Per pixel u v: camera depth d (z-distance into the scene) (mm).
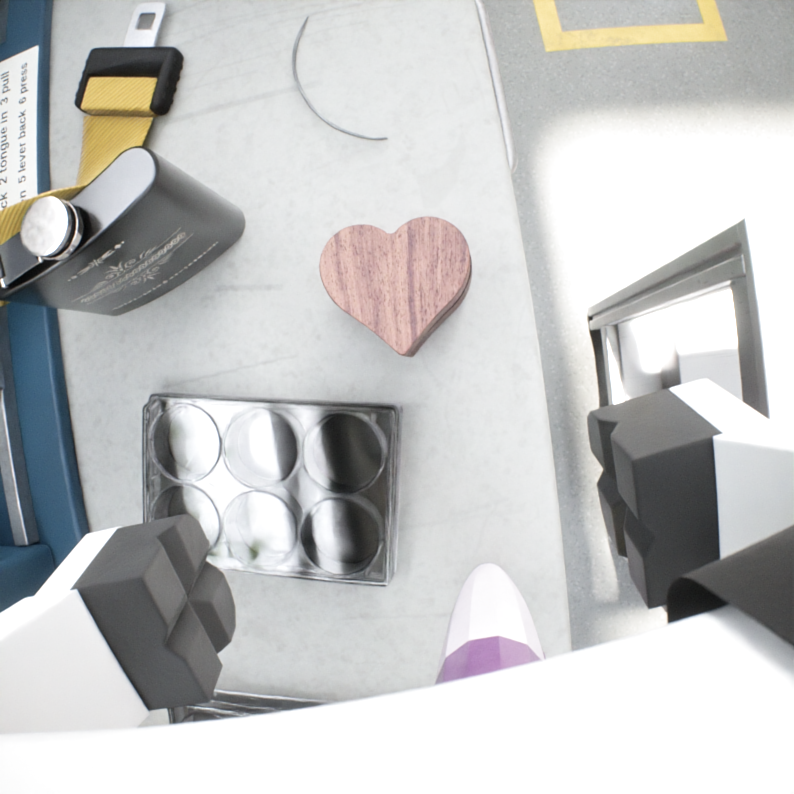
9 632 53
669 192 1074
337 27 299
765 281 406
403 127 298
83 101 304
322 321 307
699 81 1052
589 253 1098
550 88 1089
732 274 446
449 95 295
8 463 307
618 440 60
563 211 1100
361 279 263
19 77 310
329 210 304
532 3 1083
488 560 303
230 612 78
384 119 299
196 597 72
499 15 1092
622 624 1121
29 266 217
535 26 1085
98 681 60
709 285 499
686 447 55
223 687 324
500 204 295
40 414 316
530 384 297
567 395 1115
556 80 1087
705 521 57
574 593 1130
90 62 301
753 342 429
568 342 1111
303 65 302
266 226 309
